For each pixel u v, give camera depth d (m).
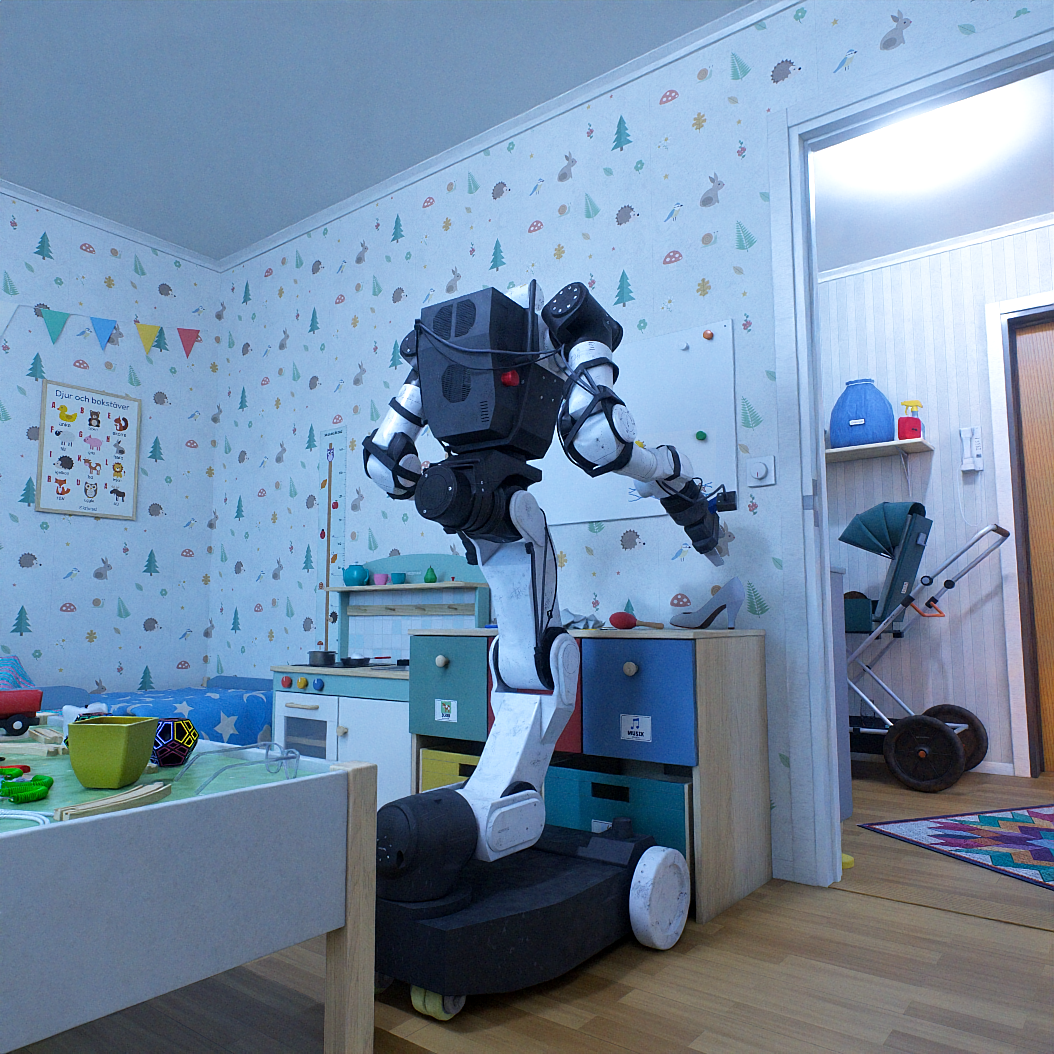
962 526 3.783
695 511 1.805
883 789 3.300
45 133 3.019
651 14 2.432
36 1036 0.812
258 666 3.684
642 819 1.961
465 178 3.115
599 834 1.813
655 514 2.480
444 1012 1.395
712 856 1.902
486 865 1.729
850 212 3.622
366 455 1.932
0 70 2.672
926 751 3.244
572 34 2.515
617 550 2.567
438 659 2.344
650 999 1.484
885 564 3.977
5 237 3.363
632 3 2.389
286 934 1.045
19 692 1.692
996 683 3.649
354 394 3.420
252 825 1.017
